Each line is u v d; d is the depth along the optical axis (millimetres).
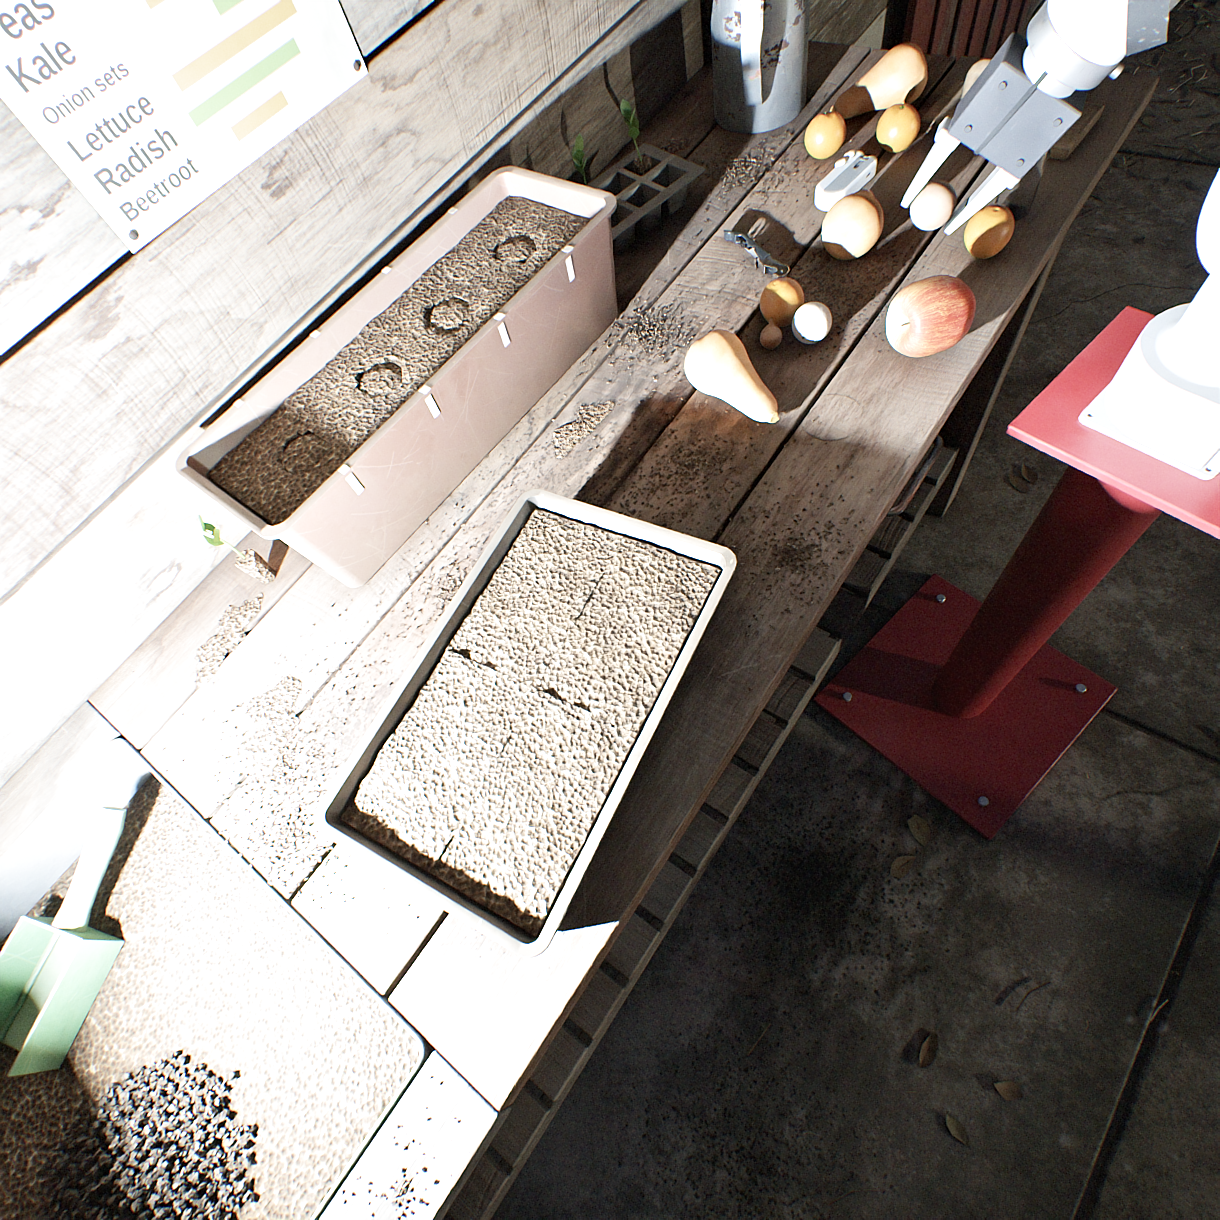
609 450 745
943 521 1583
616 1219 1126
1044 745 1313
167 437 670
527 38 788
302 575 756
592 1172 1161
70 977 624
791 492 675
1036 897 1215
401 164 735
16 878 681
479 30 737
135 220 569
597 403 779
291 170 650
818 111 957
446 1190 471
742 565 647
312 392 706
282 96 614
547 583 630
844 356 743
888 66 873
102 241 559
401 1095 505
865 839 1311
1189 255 1793
